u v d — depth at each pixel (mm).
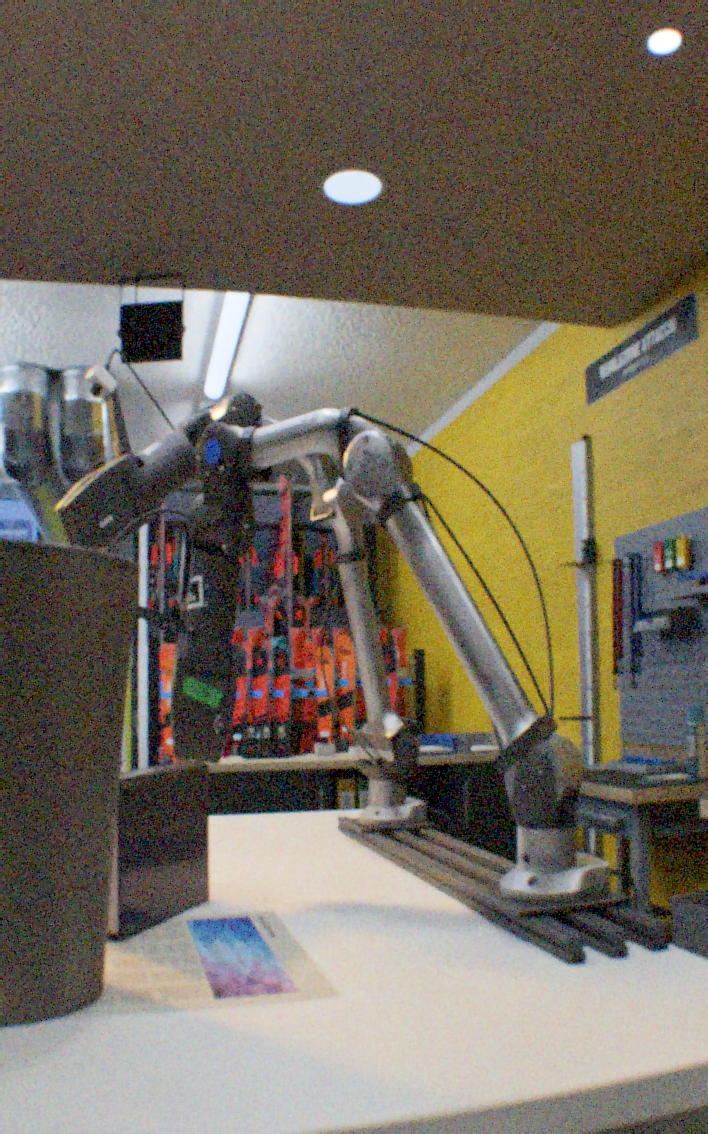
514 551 4959
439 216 2971
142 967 825
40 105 2312
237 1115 524
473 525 5576
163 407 5849
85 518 1240
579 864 960
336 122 2453
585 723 4116
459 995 739
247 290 3505
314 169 2683
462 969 811
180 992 754
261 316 4474
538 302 3649
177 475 1337
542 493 4614
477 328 4667
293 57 2181
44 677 683
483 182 2763
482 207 2913
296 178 2730
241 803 3859
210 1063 603
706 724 3190
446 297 3602
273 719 5644
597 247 3176
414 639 6746
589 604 4052
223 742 1159
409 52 2169
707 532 3201
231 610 1176
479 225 3030
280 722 5483
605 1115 551
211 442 1168
